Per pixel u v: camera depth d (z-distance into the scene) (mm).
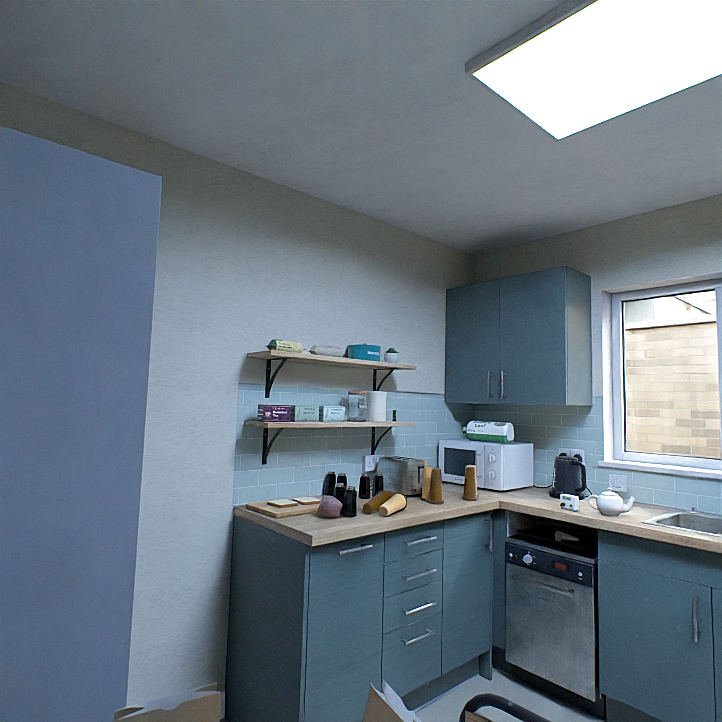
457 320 3258
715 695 1884
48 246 784
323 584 1871
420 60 1588
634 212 2748
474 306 3164
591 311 2918
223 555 2223
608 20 1358
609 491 2315
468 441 3075
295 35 1495
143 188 886
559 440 3012
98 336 826
